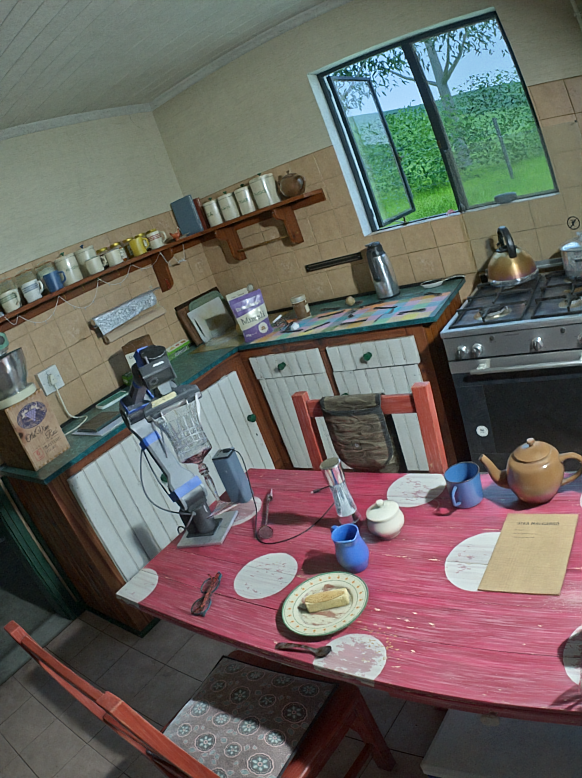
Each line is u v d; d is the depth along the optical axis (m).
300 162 2.758
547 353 1.771
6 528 2.268
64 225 2.617
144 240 2.913
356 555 1.094
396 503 1.199
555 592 0.842
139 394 1.356
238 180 3.032
